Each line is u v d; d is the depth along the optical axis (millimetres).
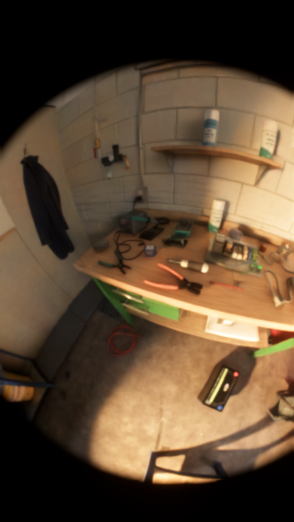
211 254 504
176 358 909
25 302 587
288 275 449
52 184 582
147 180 639
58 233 782
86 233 1193
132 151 506
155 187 664
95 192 777
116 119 339
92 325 1047
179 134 396
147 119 344
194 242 589
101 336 982
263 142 263
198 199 651
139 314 987
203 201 651
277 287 391
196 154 462
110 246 546
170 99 241
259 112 193
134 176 633
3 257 365
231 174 488
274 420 376
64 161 564
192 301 352
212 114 236
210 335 877
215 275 432
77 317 1079
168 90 198
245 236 690
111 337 970
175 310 519
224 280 416
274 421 368
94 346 896
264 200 516
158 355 920
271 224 591
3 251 359
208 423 482
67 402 437
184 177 576
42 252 723
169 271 437
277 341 784
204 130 307
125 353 878
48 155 406
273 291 359
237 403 584
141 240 571
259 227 637
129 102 254
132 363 845
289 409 319
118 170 614
